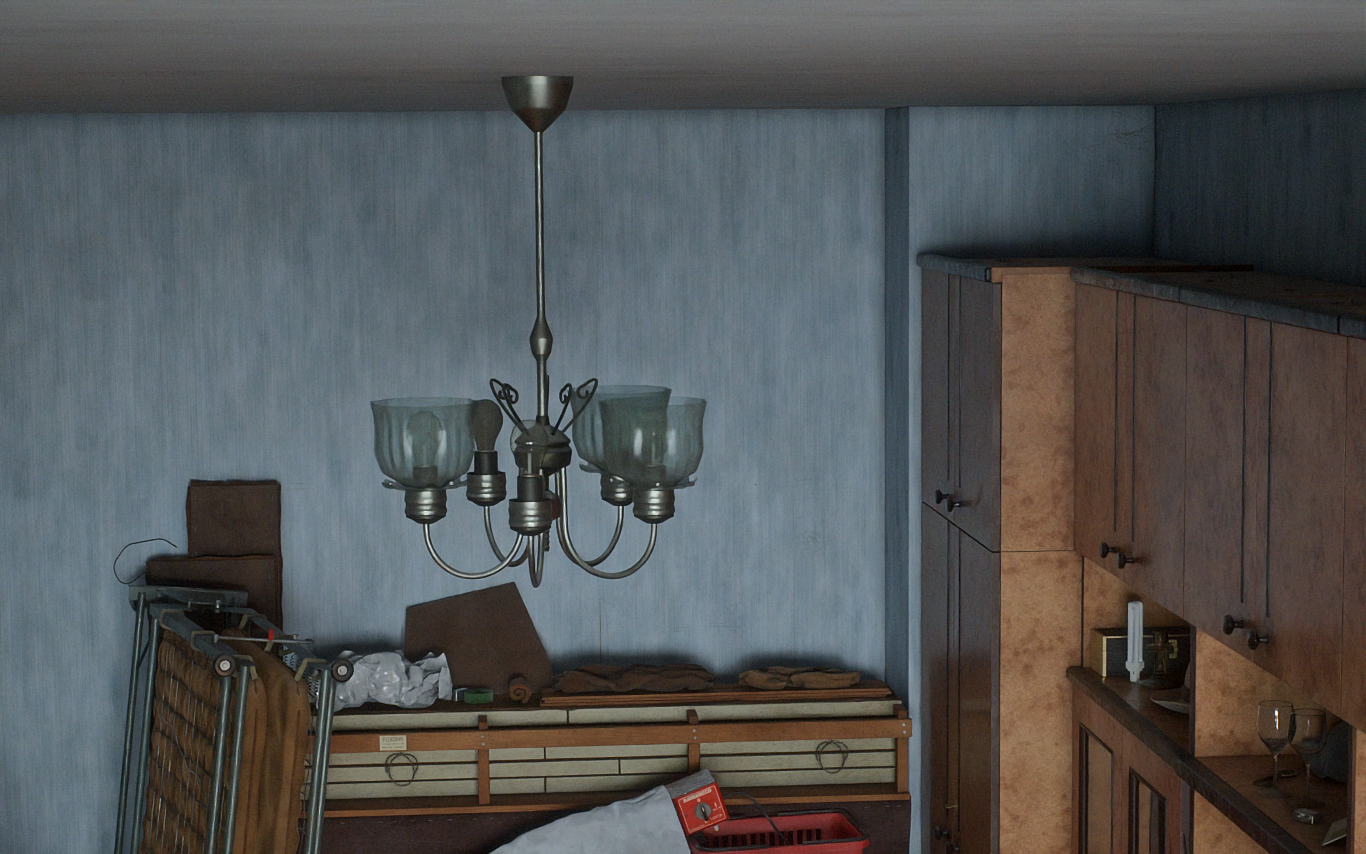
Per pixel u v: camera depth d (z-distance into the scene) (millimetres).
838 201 7090
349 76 4021
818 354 7128
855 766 6799
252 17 2350
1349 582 4079
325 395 7015
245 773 5718
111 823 7080
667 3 2185
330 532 7054
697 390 7107
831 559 7190
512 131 6988
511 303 7036
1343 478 4099
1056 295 5851
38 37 2695
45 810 7060
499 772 6712
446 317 7023
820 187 7081
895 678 7060
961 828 6318
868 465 7173
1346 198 5326
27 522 6976
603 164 7020
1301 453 4301
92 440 6969
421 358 7028
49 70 3661
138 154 6903
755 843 6694
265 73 3854
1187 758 5022
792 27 2606
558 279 7041
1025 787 5963
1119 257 6736
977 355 6024
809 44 3003
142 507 7000
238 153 6927
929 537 6681
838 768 6804
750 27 2599
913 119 6704
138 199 6915
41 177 6886
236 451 7008
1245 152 6000
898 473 6955
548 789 6731
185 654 6230
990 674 5938
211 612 6902
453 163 6983
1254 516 4561
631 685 6761
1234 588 4687
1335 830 4444
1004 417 5869
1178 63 3724
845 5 2234
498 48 3047
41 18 2340
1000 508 5895
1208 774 4891
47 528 6982
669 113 7023
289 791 5757
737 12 2329
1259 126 5892
